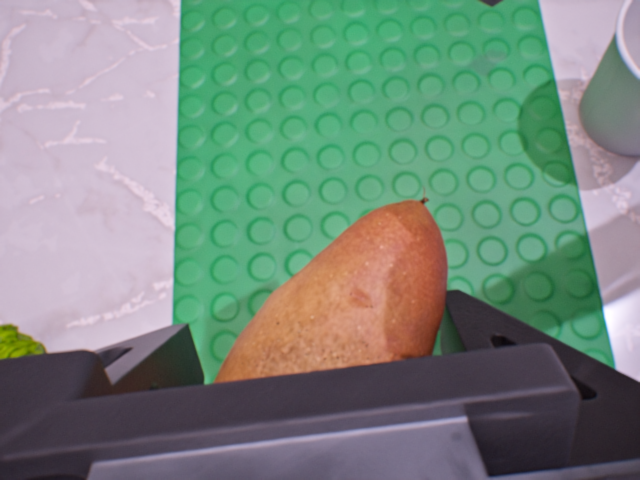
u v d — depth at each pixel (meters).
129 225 0.356
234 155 0.362
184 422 0.058
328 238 0.340
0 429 0.060
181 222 0.350
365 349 0.096
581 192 0.342
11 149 0.379
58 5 0.413
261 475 0.054
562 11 0.382
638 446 0.077
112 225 0.357
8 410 0.062
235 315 0.330
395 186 0.347
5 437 0.059
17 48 0.404
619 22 0.283
